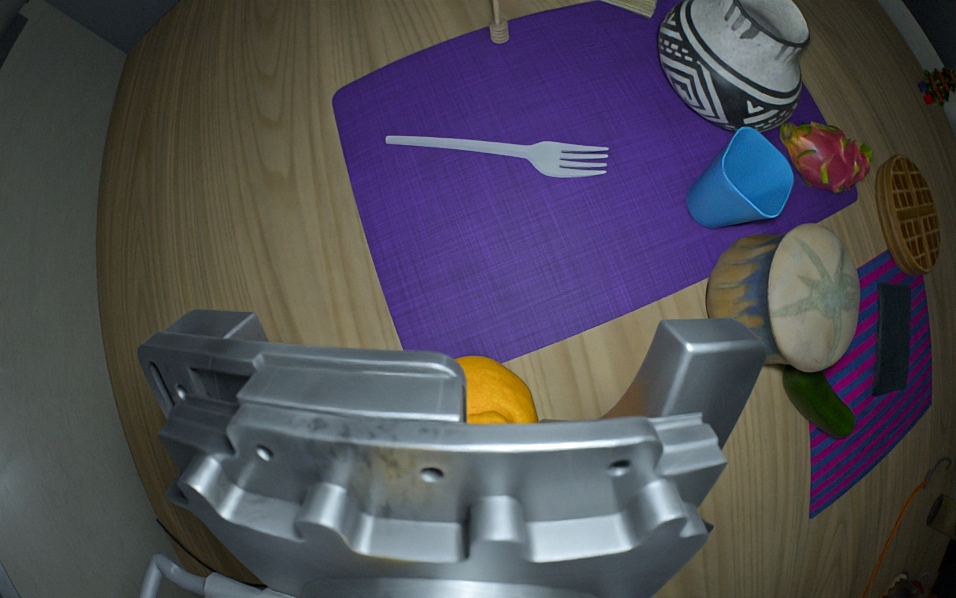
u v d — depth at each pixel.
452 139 0.326
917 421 0.251
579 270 0.318
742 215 0.233
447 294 0.327
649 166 0.317
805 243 0.181
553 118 0.329
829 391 0.242
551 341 0.316
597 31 0.331
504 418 0.136
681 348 0.052
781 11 0.180
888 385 0.259
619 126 0.322
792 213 0.299
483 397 0.147
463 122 0.336
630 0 0.320
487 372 0.161
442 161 0.335
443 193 0.333
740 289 0.231
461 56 0.342
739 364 0.052
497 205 0.328
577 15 0.335
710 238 0.308
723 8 0.190
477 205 0.329
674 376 0.054
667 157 0.316
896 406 0.262
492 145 0.319
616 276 0.314
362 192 0.341
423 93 0.343
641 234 0.314
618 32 0.329
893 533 0.229
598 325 0.313
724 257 0.265
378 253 0.335
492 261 0.325
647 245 0.313
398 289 0.331
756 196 0.256
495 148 0.319
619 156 0.320
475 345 0.322
